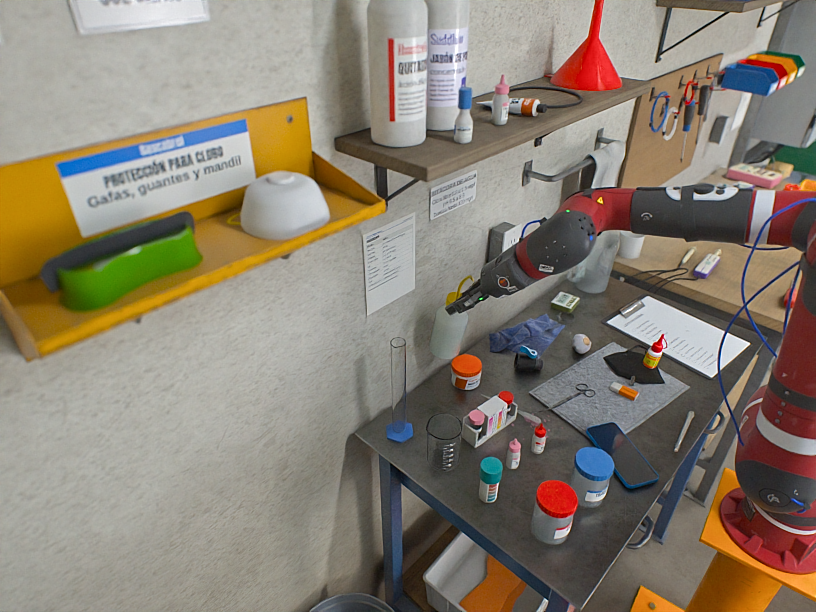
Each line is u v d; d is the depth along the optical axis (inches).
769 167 122.79
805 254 31.23
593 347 57.20
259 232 28.00
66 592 33.11
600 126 60.69
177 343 31.95
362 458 51.64
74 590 33.48
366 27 32.93
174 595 40.16
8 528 28.85
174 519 37.21
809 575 44.16
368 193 31.21
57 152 23.66
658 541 76.71
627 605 69.55
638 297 64.74
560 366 54.72
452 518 47.64
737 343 57.42
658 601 69.47
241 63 28.19
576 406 49.85
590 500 40.58
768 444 34.19
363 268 41.24
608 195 39.71
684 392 51.60
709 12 70.60
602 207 39.61
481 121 37.00
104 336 28.56
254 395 38.13
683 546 76.19
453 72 33.21
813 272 29.24
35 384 26.95
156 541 36.80
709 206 35.85
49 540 30.89
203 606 43.08
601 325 60.38
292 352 39.21
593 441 46.18
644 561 74.39
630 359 54.58
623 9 54.34
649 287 73.52
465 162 32.00
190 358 33.02
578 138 58.04
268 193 27.58
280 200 27.46
